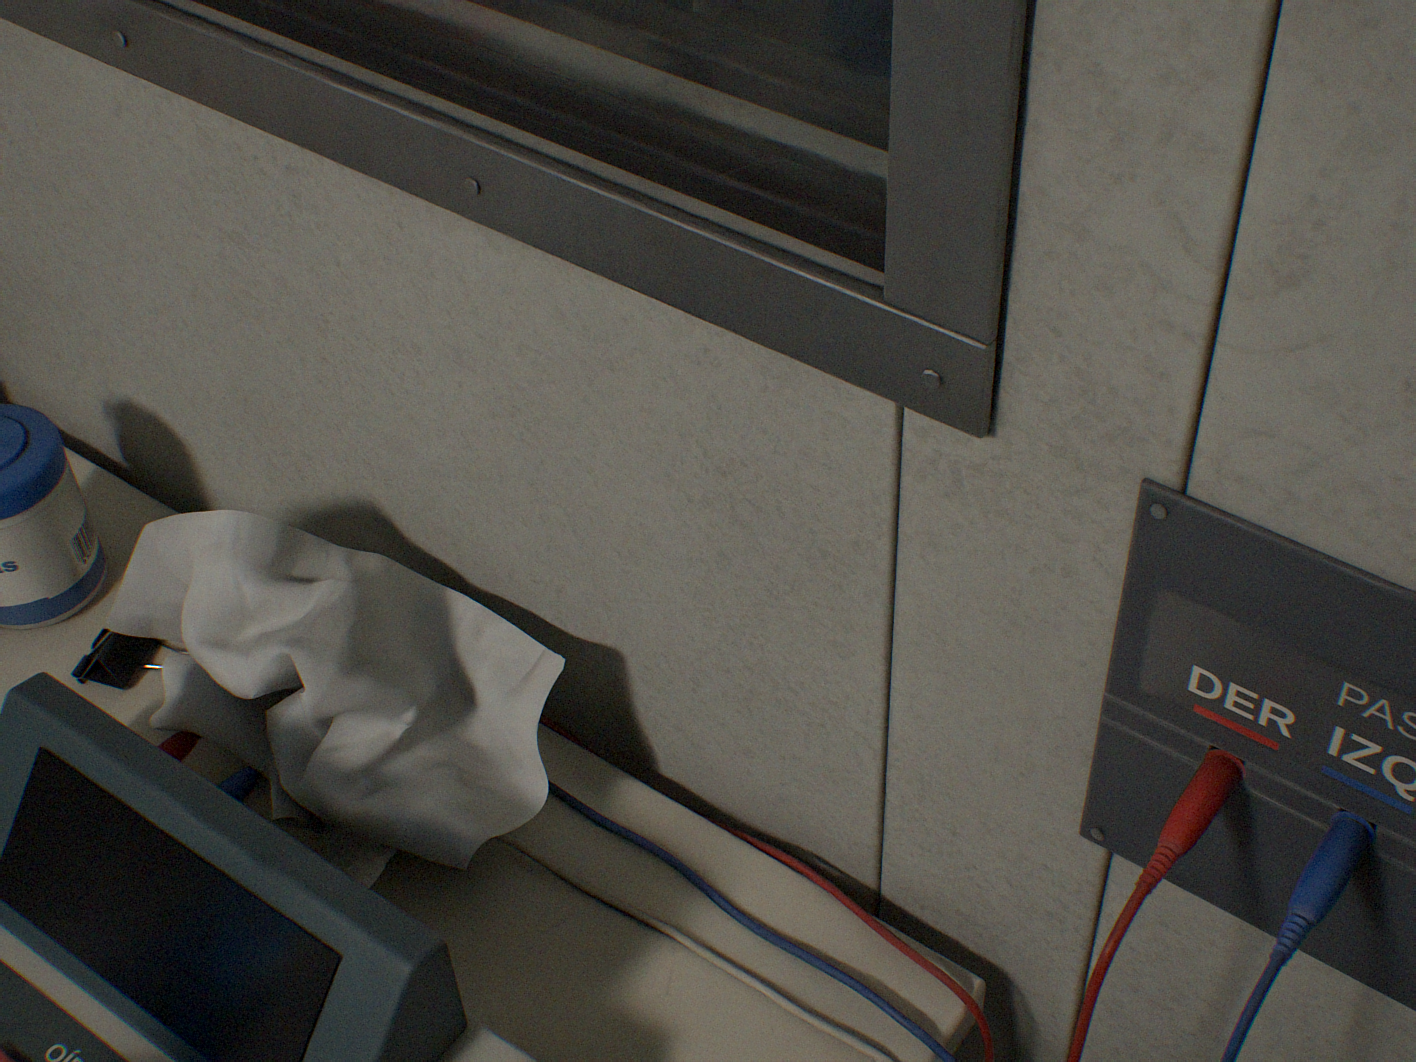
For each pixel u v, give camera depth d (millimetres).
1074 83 488
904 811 757
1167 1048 744
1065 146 502
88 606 941
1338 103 444
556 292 687
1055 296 538
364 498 882
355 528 907
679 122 632
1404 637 530
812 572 695
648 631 795
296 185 751
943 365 572
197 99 743
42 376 1032
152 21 728
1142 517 566
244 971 679
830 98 577
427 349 766
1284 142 460
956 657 672
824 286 583
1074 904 722
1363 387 490
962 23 489
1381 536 517
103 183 851
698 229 605
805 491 667
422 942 656
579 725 888
